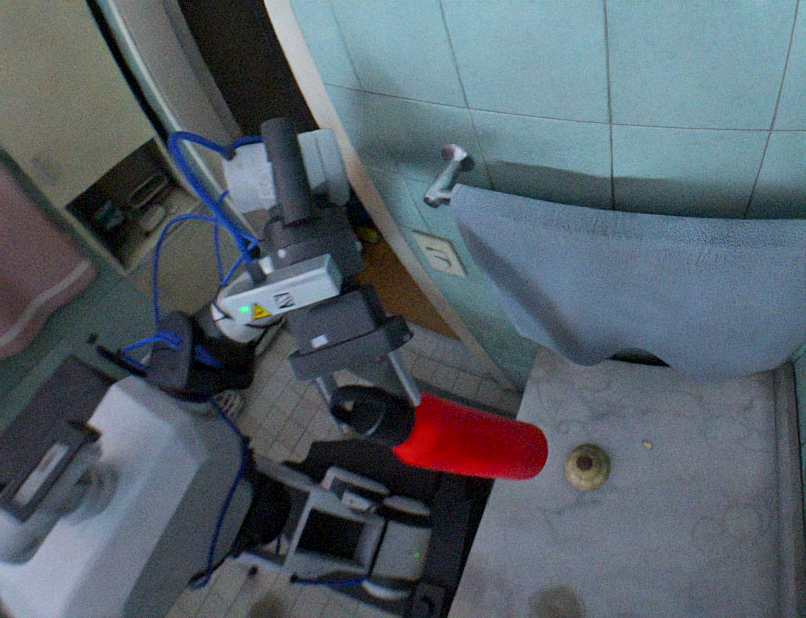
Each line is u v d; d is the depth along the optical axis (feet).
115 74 2.514
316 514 1.147
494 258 1.315
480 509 2.089
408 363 3.831
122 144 2.499
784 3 0.880
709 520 1.041
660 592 0.771
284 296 0.652
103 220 2.517
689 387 1.773
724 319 1.106
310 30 1.382
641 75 1.070
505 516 1.156
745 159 1.108
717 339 1.176
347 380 3.501
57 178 1.818
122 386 0.763
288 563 0.822
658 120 1.122
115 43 2.632
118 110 2.508
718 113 1.060
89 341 0.757
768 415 1.491
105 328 2.264
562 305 1.288
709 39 0.973
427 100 1.348
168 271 2.674
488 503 1.219
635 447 1.481
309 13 1.342
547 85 1.169
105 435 0.579
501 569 0.906
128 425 0.650
